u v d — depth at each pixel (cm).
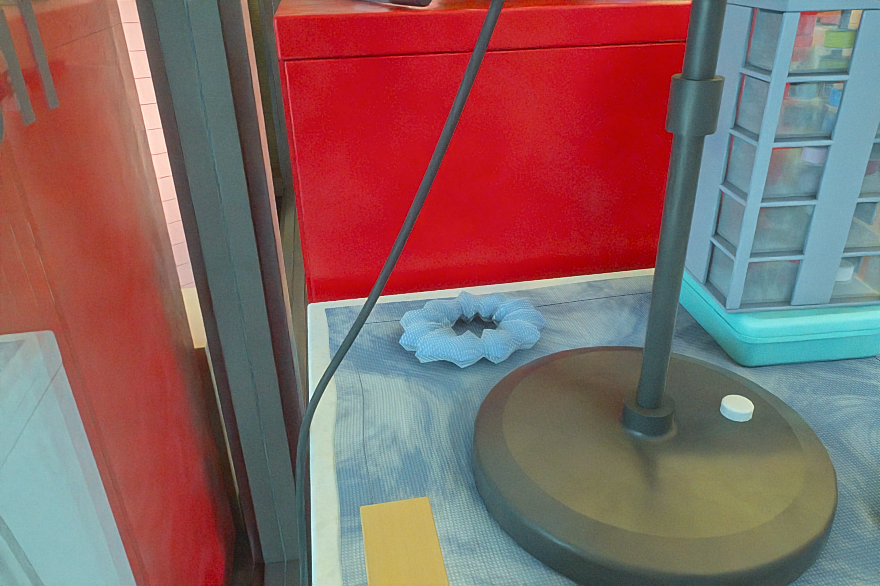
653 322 29.7
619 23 47.8
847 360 42.1
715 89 24.6
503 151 50.5
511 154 50.7
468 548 29.5
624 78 49.6
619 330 46.0
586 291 51.3
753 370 41.3
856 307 40.9
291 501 92.8
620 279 53.0
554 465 30.4
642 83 50.1
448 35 46.0
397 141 48.6
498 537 30.0
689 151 25.9
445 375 41.6
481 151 50.1
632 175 53.3
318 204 49.7
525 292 51.3
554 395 35.1
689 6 48.1
